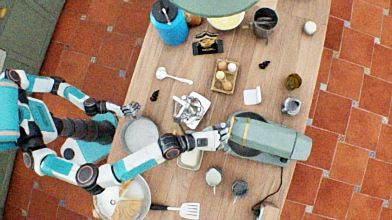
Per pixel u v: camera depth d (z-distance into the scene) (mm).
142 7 2630
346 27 2420
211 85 1558
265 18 1551
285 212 2322
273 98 1518
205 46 1504
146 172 1546
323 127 2360
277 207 1376
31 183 2573
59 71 2653
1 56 2000
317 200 2303
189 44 1593
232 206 1484
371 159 2286
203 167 1519
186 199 1512
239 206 1480
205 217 1492
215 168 1396
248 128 1167
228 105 1538
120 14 2646
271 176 1479
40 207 2540
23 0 2081
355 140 2318
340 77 2385
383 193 2243
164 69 1579
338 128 2345
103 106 1436
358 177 2284
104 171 1033
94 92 2593
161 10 1295
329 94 2381
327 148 2339
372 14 2406
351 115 2343
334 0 2456
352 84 2367
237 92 1540
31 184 2572
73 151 2322
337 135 2340
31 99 1337
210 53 1566
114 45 2619
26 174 2588
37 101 1388
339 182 2298
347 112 2349
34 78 1396
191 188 1514
